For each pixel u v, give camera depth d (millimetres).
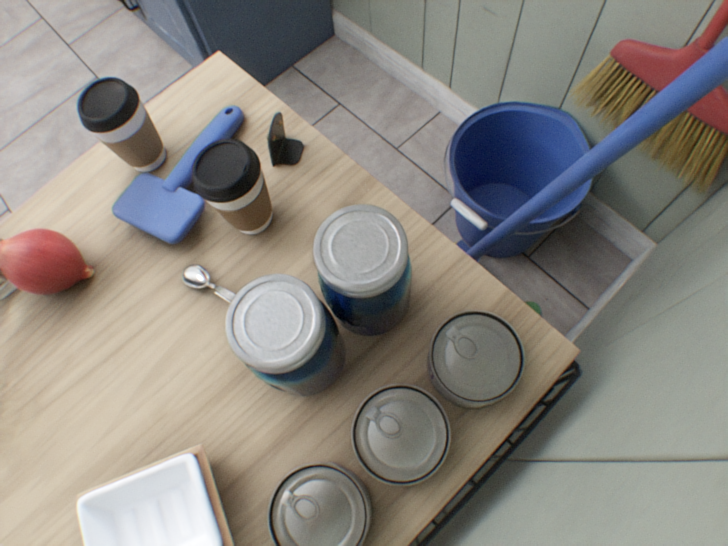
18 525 431
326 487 396
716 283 382
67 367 487
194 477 392
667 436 237
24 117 1488
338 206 533
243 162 435
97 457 451
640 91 785
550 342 461
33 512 435
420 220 519
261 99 597
